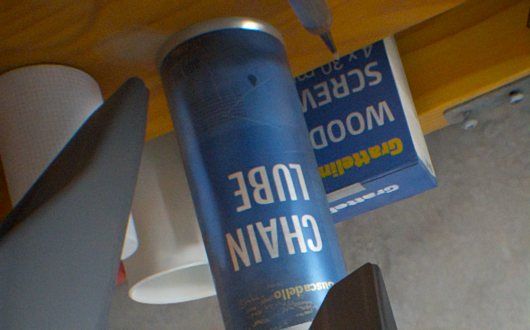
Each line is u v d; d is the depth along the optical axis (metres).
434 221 0.523
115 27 0.310
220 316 0.566
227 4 0.315
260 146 0.314
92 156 0.103
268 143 0.315
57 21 0.298
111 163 0.104
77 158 0.113
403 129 0.376
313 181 0.325
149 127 0.394
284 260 0.306
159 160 0.427
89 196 0.097
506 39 0.423
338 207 0.408
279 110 0.322
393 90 0.379
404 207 0.530
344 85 0.385
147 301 0.465
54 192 0.111
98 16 0.301
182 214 0.423
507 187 0.509
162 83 0.339
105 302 0.091
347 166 0.382
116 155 0.105
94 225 0.095
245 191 0.310
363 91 0.383
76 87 0.324
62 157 0.117
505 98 0.440
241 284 0.308
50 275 0.085
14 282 0.081
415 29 0.440
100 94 0.340
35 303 0.082
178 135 0.330
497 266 0.508
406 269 0.527
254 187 0.310
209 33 0.320
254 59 0.323
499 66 0.424
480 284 0.510
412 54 0.439
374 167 0.379
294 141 0.323
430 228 0.524
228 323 0.316
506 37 0.423
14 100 0.316
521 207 0.505
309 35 0.352
